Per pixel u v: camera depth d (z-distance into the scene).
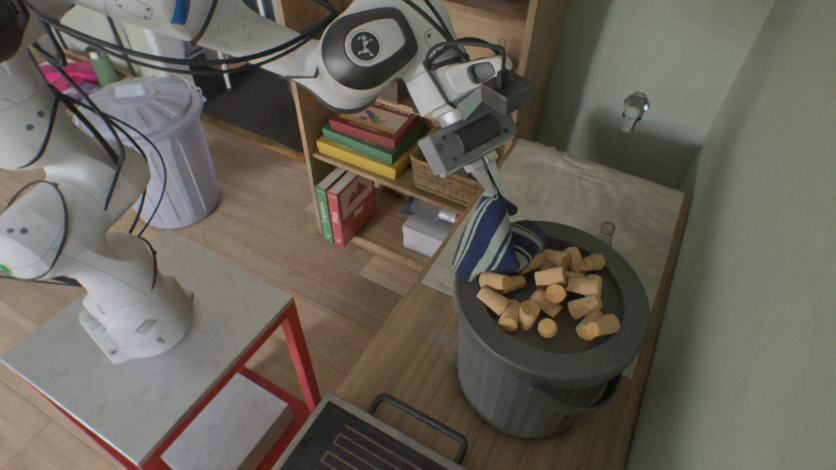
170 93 1.926
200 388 0.917
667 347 0.818
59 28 0.499
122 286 0.840
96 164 0.731
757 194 0.652
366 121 1.798
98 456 1.514
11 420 1.580
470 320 0.642
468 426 0.799
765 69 0.943
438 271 1.016
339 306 1.923
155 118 1.825
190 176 2.043
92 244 0.747
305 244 2.136
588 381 0.599
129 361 0.950
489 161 0.665
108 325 0.900
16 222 0.674
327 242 2.149
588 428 0.803
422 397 0.830
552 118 1.644
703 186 1.114
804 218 0.462
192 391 0.913
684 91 1.391
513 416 0.724
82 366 0.939
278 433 1.407
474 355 0.692
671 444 0.587
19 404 1.616
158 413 0.883
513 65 1.563
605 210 1.159
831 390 0.309
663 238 1.103
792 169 0.552
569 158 1.284
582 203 1.173
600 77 1.481
